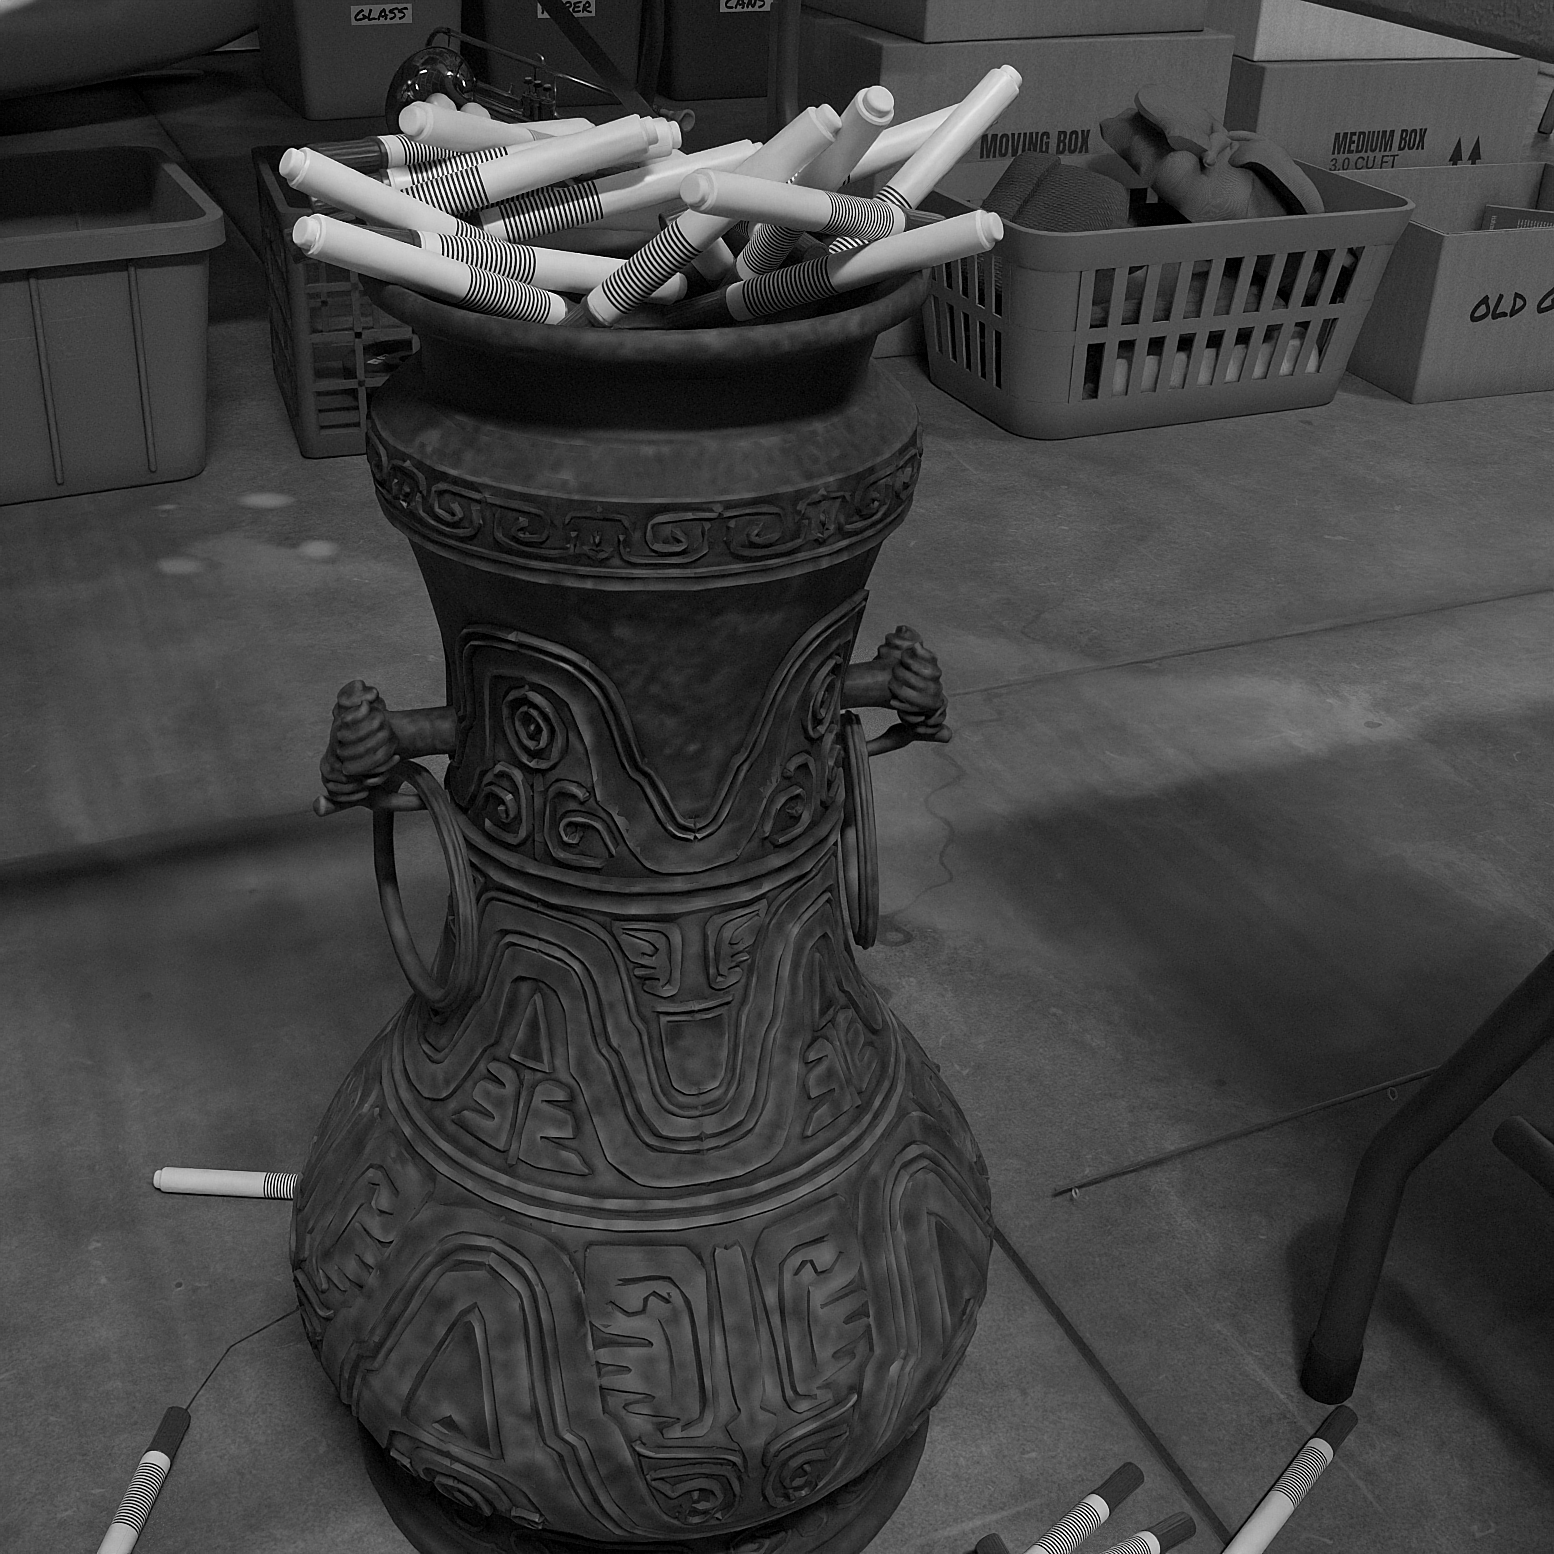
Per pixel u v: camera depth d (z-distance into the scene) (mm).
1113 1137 1208
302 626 1798
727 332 630
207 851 1457
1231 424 2383
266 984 1315
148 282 1961
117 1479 952
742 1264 804
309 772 1565
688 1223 800
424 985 834
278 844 1469
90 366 1982
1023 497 2143
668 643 698
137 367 2005
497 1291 804
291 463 2157
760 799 758
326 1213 875
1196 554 2021
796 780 771
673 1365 796
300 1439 980
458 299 681
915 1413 868
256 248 2932
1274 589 1951
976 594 1913
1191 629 1861
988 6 2380
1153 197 2556
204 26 3570
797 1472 827
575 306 717
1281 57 2601
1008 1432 1001
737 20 3992
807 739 769
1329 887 1469
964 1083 1250
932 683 825
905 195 735
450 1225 817
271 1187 1124
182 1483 952
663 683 709
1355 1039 1304
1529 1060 1290
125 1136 1175
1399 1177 940
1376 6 637
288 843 1471
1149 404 2330
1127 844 1513
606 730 723
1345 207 2449
